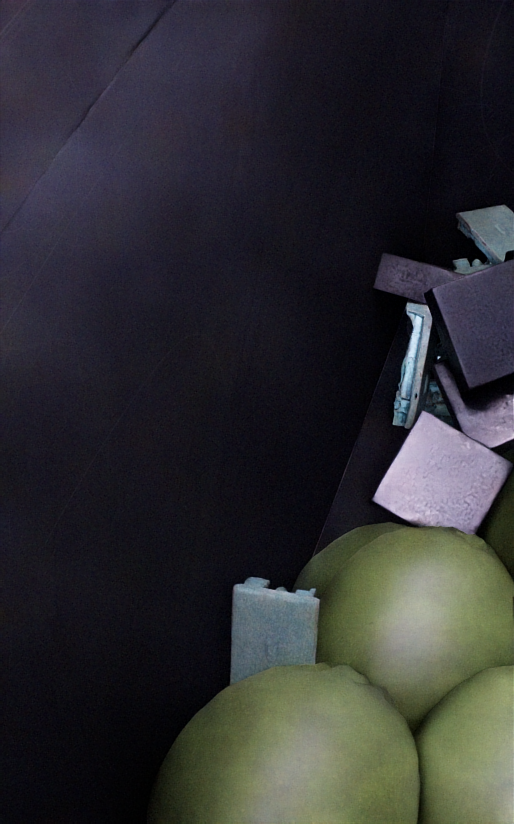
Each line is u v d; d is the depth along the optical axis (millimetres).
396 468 387
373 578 306
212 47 194
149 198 185
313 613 299
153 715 267
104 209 169
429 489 386
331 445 416
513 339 393
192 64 187
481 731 251
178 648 274
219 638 316
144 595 237
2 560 164
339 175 318
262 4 213
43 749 199
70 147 152
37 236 150
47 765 203
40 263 153
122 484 207
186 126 192
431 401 456
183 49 182
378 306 442
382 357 487
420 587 300
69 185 155
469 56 442
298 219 284
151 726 268
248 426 286
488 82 448
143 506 222
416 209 478
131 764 259
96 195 165
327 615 311
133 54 164
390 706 253
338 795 227
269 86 232
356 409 453
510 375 408
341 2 271
